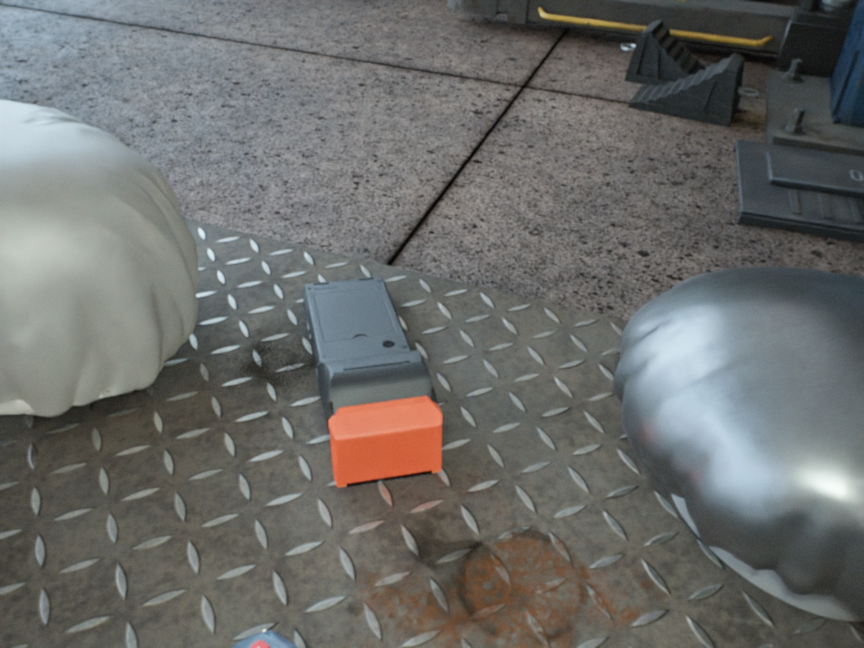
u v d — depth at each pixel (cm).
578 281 106.5
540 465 56.7
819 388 41.4
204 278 74.5
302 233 114.3
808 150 137.4
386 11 205.7
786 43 168.5
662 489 55.3
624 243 114.8
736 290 49.7
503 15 206.0
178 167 130.1
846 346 42.8
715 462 42.7
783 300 47.0
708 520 43.3
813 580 40.5
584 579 49.1
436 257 110.2
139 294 56.8
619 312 101.0
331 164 132.7
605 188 128.7
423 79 166.4
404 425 52.9
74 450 56.5
